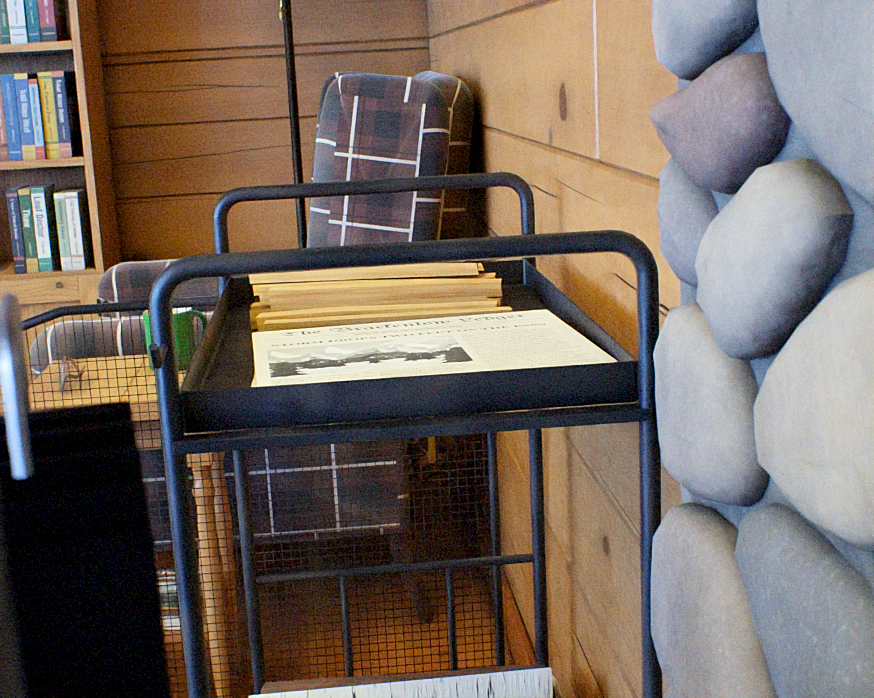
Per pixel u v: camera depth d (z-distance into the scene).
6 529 0.319
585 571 1.619
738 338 0.758
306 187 1.559
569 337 1.195
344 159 2.239
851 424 0.590
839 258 0.651
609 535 1.454
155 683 0.326
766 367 0.786
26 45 3.005
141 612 0.321
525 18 1.787
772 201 0.671
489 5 2.149
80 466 0.334
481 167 2.413
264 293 1.433
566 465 1.708
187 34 3.300
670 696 1.005
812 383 0.637
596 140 1.378
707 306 0.783
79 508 0.324
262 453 2.306
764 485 0.796
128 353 2.229
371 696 1.481
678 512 0.937
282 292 1.410
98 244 3.117
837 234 0.642
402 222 2.255
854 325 0.582
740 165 0.754
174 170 3.371
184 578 1.021
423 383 1.022
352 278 1.457
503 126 2.080
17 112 3.049
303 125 3.374
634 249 0.994
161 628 0.323
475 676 1.487
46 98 3.053
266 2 3.300
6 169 3.062
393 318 1.342
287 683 1.611
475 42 2.371
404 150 2.223
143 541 0.317
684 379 0.865
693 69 0.858
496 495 1.855
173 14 3.287
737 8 0.736
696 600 0.865
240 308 1.541
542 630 1.708
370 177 2.239
